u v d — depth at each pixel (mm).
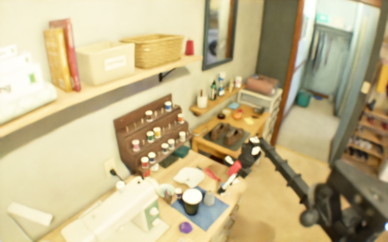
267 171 2395
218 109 1998
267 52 2364
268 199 2022
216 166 1362
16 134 611
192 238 904
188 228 912
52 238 801
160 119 1183
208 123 1820
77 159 889
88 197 1006
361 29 2856
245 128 1771
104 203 742
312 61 4479
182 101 1461
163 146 1149
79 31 702
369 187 333
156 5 969
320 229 1654
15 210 539
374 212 296
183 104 1483
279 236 1634
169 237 903
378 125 2171
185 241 877
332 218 417
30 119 475
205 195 1058
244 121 1876
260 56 2437
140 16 918
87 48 736
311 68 4562
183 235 917
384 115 2037
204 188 1191
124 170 1190
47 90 513
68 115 789
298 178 708
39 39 582
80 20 687
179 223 976
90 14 711
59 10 600
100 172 1035
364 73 1810
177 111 1285
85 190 977
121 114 1042
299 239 1587
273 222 1771
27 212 556
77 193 936
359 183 346
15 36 505
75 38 700
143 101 1146
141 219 856
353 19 3490
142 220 857
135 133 1049
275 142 2815
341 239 452
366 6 2620
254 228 1723
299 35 2053
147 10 937
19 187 659
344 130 2179
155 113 1174
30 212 561
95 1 703
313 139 3019
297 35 2055
